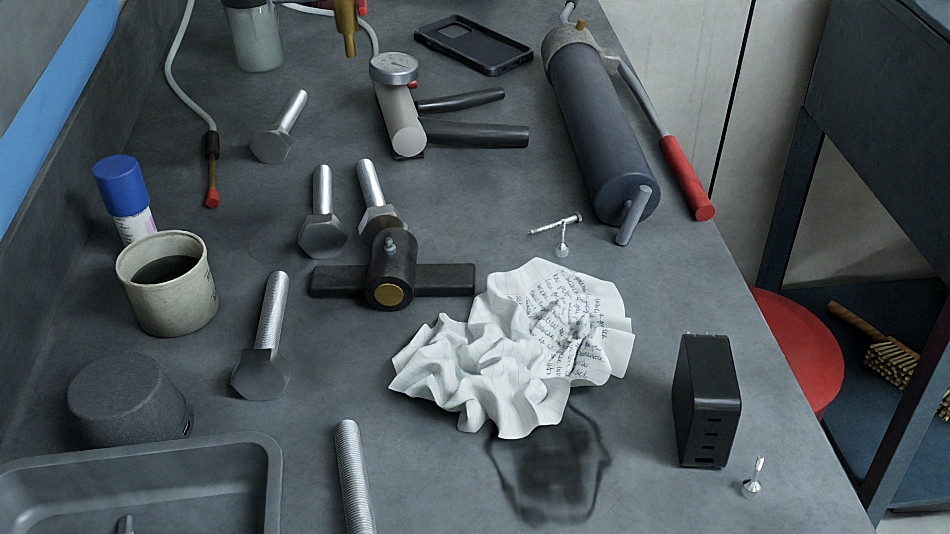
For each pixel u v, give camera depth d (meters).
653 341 0.662
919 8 1.102
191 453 0.545
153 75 1.021
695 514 0.542
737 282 0.713
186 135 0.919
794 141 1.524
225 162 0.875
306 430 0.602
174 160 0.880
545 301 0.693
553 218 0.788
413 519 0.544
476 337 0.645
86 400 0.560
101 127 0.838
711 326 0.673
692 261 0.735
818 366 1.279
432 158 0.872
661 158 0.862
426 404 0.618
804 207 1.700
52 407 0.624
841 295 1.757
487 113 0.940
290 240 0.772
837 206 1.707
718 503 0.548
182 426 0.591
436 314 0.691
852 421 1.503
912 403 1.214
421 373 0.618
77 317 0.699
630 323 0.650
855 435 1.479
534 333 0.658
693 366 0.548
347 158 0.876
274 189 0.835
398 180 0.842
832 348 1.317
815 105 1.433
